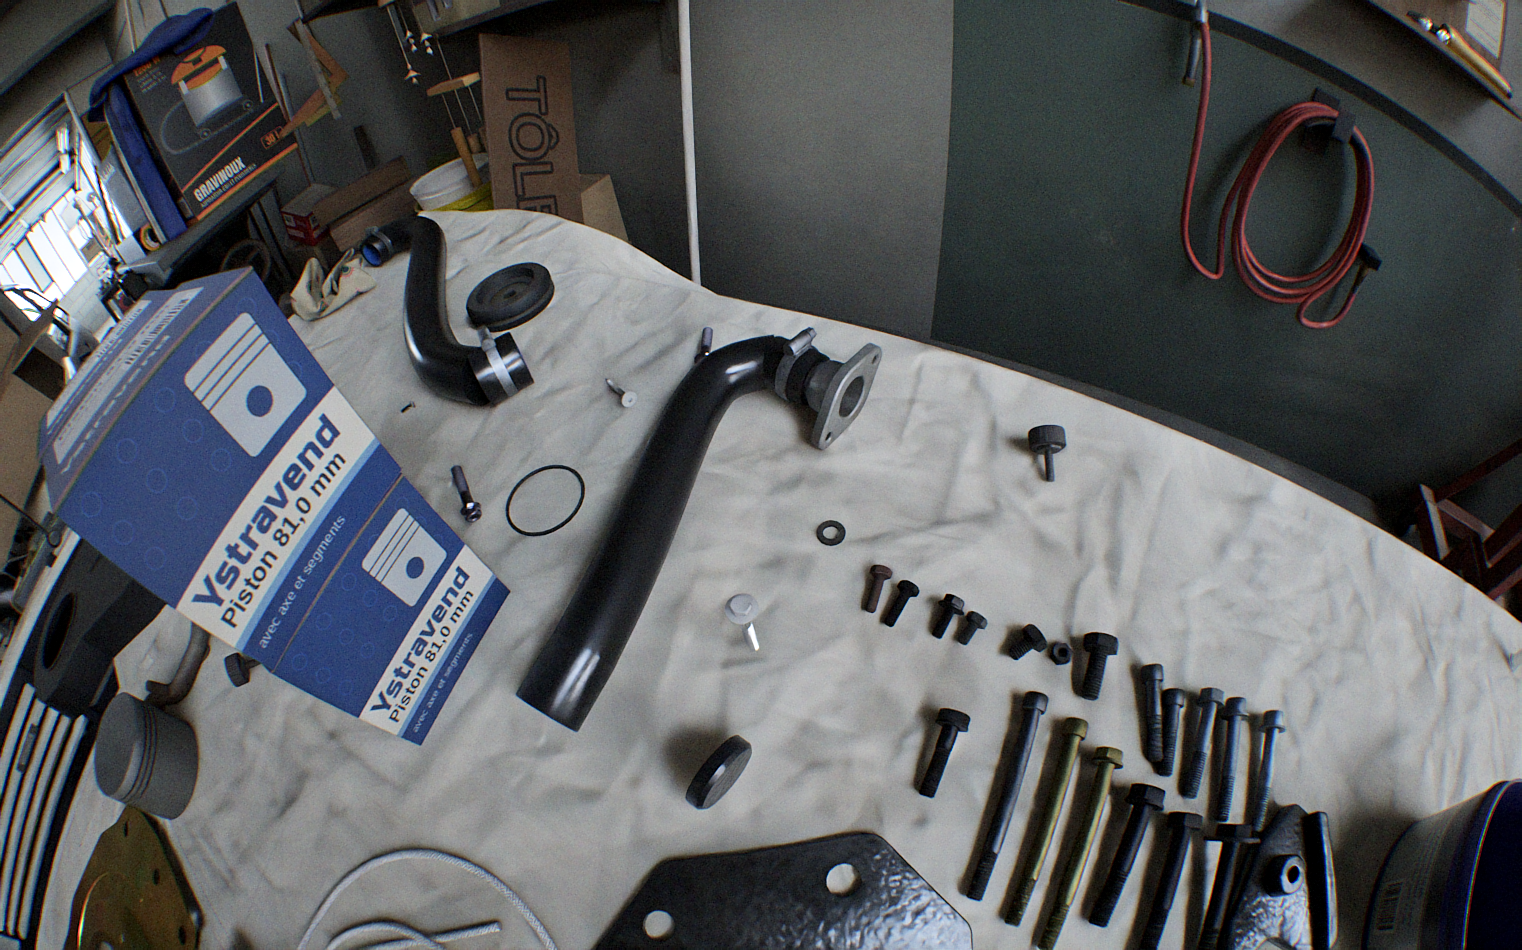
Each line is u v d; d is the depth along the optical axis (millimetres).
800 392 339
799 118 1183
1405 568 219
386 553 220
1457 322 540
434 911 206
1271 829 164
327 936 192
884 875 202
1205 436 1232
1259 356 1012
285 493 167
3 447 446
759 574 299
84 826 207
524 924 203
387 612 226
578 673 244
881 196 1266
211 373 128
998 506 304
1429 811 129
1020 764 216
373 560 214
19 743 347
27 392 480
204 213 1054
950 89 966
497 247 583
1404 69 307
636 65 1212
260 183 1156
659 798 236
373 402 444
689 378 344
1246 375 1071
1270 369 1014
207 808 232
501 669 283
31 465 531
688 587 299
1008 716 237
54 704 246
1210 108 689
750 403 373
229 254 1378
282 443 162
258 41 1429
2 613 469
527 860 222
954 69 924
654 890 208
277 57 1503
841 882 206
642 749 251
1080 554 279
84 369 154
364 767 253
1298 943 123
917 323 1531
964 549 291
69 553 479
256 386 146
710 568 305
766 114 1209
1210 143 744
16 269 3244
